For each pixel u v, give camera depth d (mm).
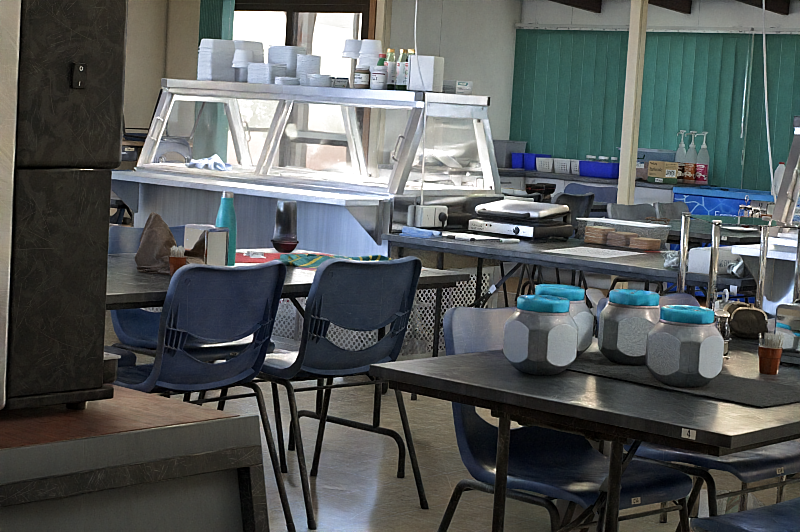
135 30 14284
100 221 2206
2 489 1872
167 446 2087
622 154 11501
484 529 5284
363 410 7201
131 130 14367
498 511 3566
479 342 4148
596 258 6774
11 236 2105
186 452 2109
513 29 14118
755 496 5985
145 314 5956
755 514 3711
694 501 4825
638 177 12775
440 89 7746
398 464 5938
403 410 5546
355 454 6293
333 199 7324
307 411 6232
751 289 6333
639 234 8981
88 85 2168
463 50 13655
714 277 5063
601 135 13572
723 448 3152
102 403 2292
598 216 11779
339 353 5319
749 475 4236
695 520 3628
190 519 2103
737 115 12769
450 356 3870
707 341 3562
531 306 3652
